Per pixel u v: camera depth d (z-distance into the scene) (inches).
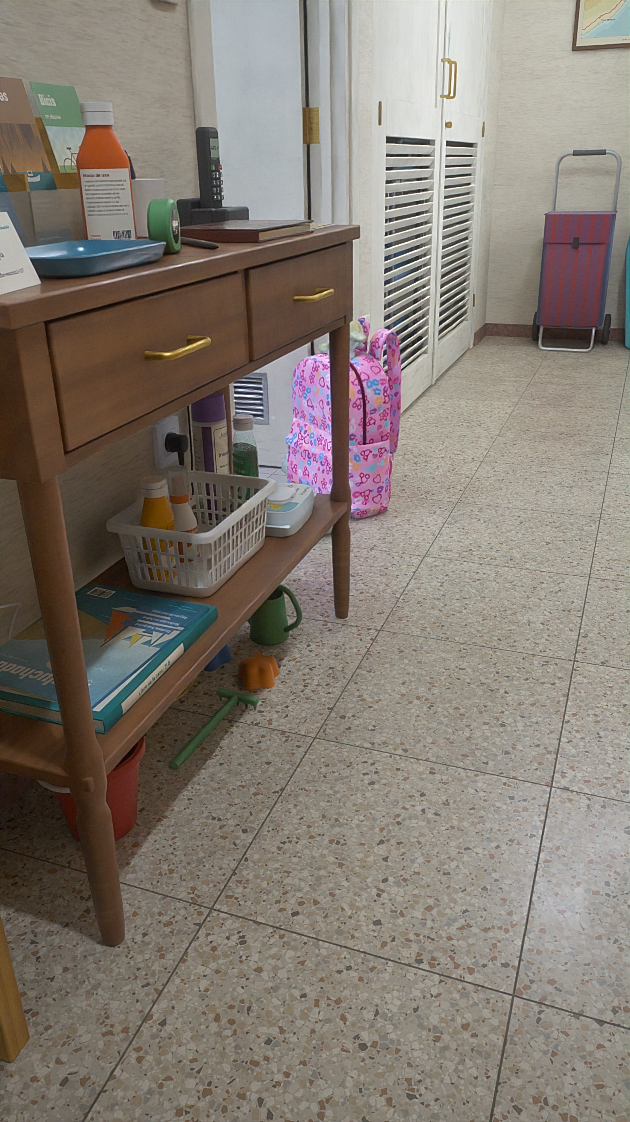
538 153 174.36
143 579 54.75
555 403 137.61
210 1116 35.31
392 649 68.95
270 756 56.77
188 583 53.60
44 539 33.42
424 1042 38.08
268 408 107.63
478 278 177.08
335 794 53.21
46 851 49.26
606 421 127.57
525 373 157.45
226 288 43.92
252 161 95.92
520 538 88.70
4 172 43.46
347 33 89.64
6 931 44.13
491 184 177.10
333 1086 36.35
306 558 85.27
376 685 64.24
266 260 47.48
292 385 98.07
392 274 119.15
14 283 31.37
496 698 62.36
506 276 186.05
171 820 51.39
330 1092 36.12
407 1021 39.03
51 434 32.30
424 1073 36.79
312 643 70.08
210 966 41.94
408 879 46.77
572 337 186.05
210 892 46.22
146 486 53.02
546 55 167.05
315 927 43.95
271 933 43.67
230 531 54.62
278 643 69.99
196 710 61.76
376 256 109.61
